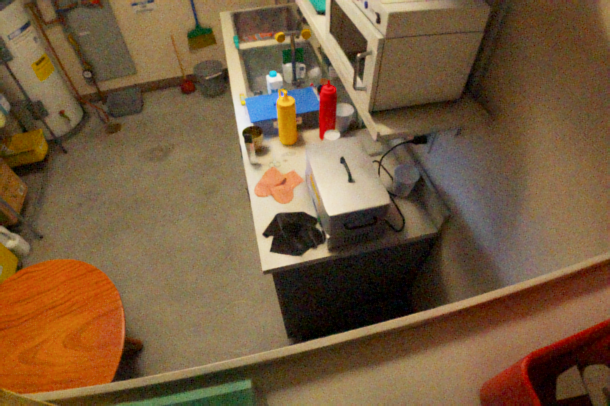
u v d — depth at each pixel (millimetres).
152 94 3164
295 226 1083
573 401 190
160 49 2920
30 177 2520
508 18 640
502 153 757
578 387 184
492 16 682
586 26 477
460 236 1006
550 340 220
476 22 621
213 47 3036
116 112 2908
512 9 623
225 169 2524
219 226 2204
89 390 194
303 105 1382
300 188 1223
